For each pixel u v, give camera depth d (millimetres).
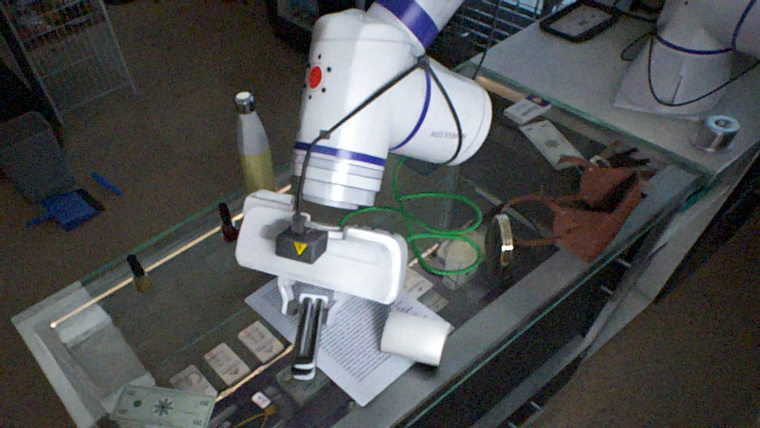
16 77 2943
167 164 2681
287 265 604
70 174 2601
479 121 604
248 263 620
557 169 1039
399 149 589
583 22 1332
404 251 571
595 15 1346
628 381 1785
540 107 1137
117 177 2655
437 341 762
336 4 2755
